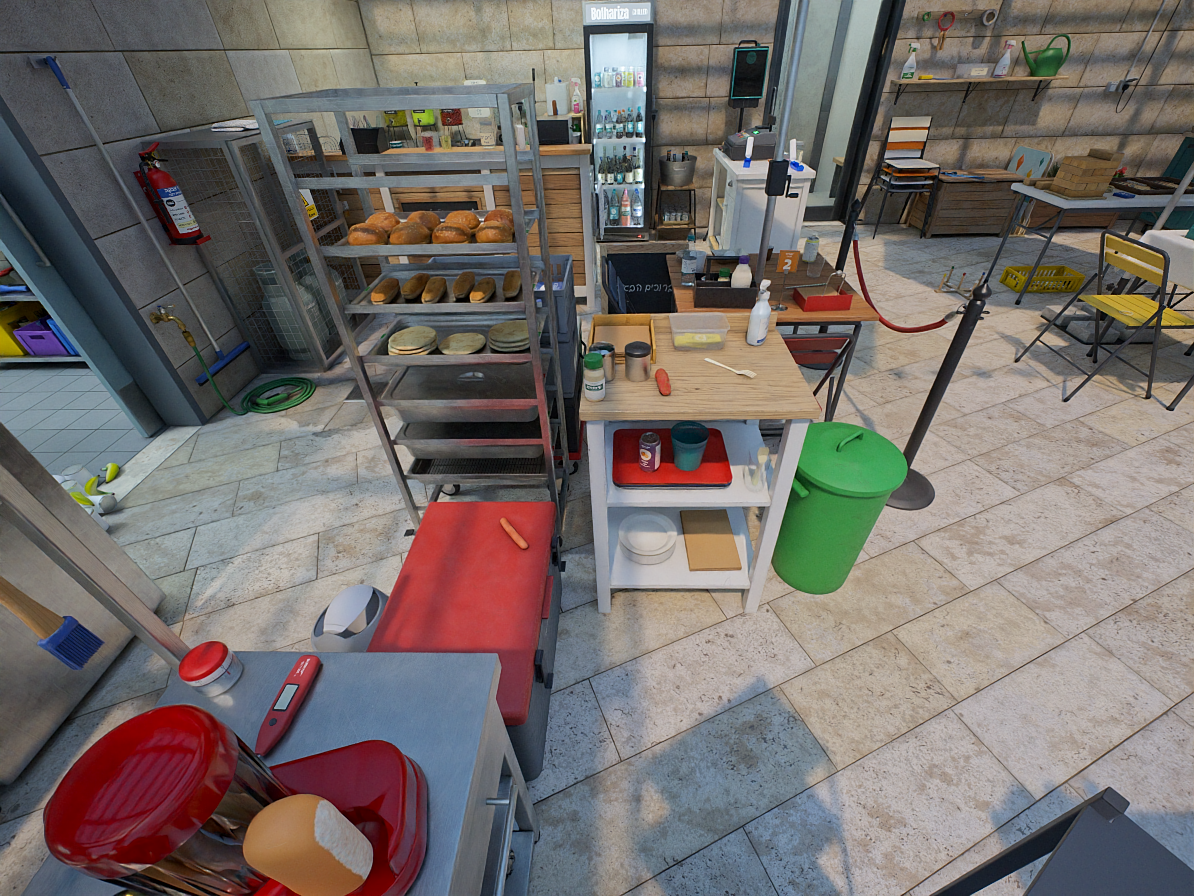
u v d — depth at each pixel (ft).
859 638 5.657
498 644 4.149
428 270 5.491
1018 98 15.813
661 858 4.170
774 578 6.315
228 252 9.869
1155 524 6.856
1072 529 6.822
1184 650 5.456
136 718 1.482
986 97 15.814
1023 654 5.465
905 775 4.597
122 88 7.796
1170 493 7.307
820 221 18.635
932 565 6.413
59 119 6.922
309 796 1.505
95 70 7.398
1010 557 6.482
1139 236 16.425
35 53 6.648
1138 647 5.495
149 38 8.243
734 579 5.691
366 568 6.592
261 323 10.754
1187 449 8.060
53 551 1.967
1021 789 4.490
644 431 5.559
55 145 6.871
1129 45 14.957
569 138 11.204
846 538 5.397
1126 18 14.581
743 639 5.681
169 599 6.287
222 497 7.723
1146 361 10.227
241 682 2.537
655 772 4.664
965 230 16.576
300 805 1.464
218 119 9.639
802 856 4.158
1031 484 7.521
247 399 9.814
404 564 4.828
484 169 11.068
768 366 4.616
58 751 4.930
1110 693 5.121
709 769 4.672
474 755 2.249
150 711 1.502
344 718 2.387
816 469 5.082
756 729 4.934
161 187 7.953
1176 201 9.669
